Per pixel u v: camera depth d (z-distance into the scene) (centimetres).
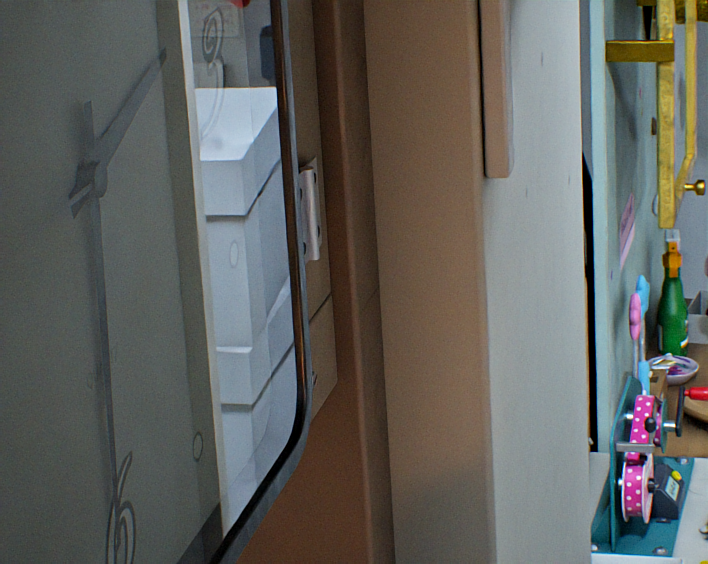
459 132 96.4
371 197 97.7
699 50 458.8
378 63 96.2
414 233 98.7
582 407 130.2
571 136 122.4
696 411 341.1
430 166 97.4
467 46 94.9
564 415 123.4
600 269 323.1
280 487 72.8
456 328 99.9
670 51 309.4
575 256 125.5
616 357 335.4
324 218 93.8
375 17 95.5
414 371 101.2
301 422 75.4
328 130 93.1
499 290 102.4
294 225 73.6
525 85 107.4
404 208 98.4
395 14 95.2
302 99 89.8
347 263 95.2
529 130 108.9
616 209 329.6
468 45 94.9
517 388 108.0
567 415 124.5
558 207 118.8
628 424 299.3
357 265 95.6
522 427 109.8
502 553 105.4
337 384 97.4
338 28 91.5
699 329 376.5
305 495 99.9
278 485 72.6
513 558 108.4
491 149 97.0
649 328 377.3
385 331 100.9
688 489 309.5
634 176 349.6
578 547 130.4
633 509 289.7
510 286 105.2
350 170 93.9
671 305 368.5
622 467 295.6
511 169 97.8
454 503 103.2
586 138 472.0
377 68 96.3
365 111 96.1
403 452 102.9
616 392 336.7
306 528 100.5
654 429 284.1
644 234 365.6
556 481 121.3
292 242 73.8
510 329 105.6
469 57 95.1
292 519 100.5
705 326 375.9
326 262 94.4
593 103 314.2
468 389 100.9
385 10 95.3
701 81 461.1
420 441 102.5
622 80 331.1
